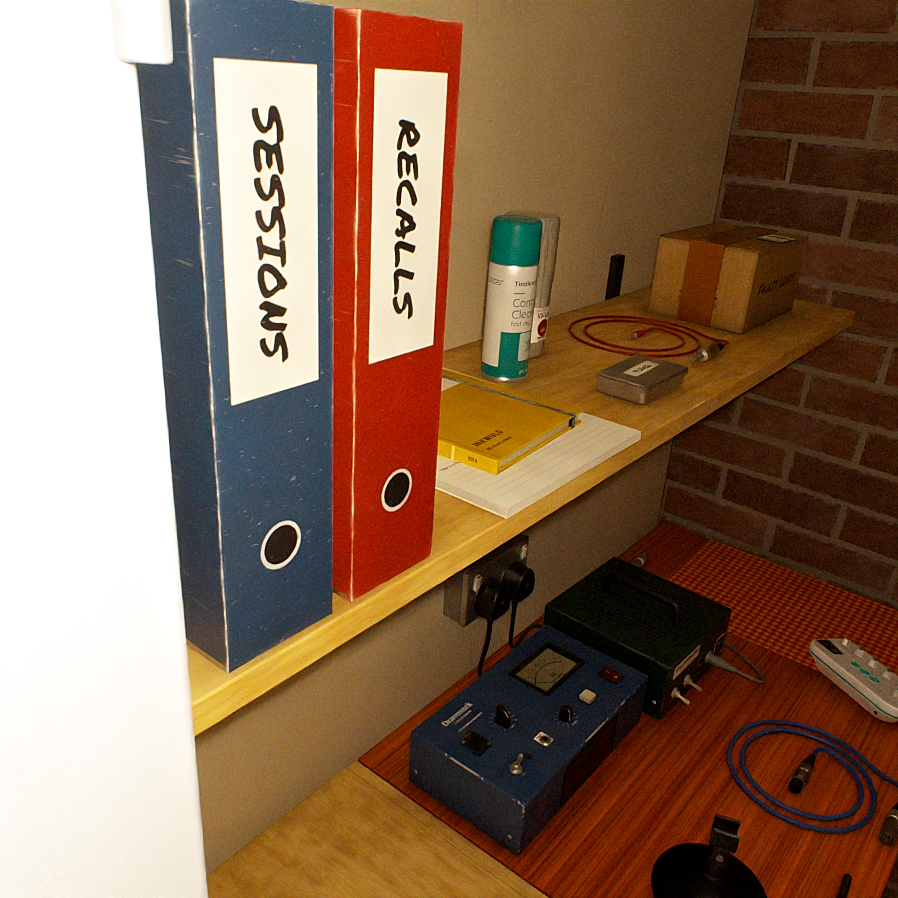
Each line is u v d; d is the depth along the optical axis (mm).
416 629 1136
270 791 991
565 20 979
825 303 1425
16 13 92
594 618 1226
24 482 109
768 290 1139
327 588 482
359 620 506
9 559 111
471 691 1084
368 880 920
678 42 1203
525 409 755
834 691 1261
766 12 1350
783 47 1350
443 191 454
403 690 1159
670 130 1266
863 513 1485
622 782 1071
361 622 509
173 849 154
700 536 1670
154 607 133
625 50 1100
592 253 1196
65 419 111
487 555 1169
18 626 115
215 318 363
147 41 100
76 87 99
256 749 946
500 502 617
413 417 496
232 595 423
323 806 1007
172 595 135
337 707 1046
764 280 1113
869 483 1463
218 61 327
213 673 439
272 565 439
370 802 1017
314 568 467
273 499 425
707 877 908
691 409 845
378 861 942
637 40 1115
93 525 119
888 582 1494
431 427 513
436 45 416
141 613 131
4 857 125
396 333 460
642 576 1339
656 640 1187
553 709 1063
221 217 350
